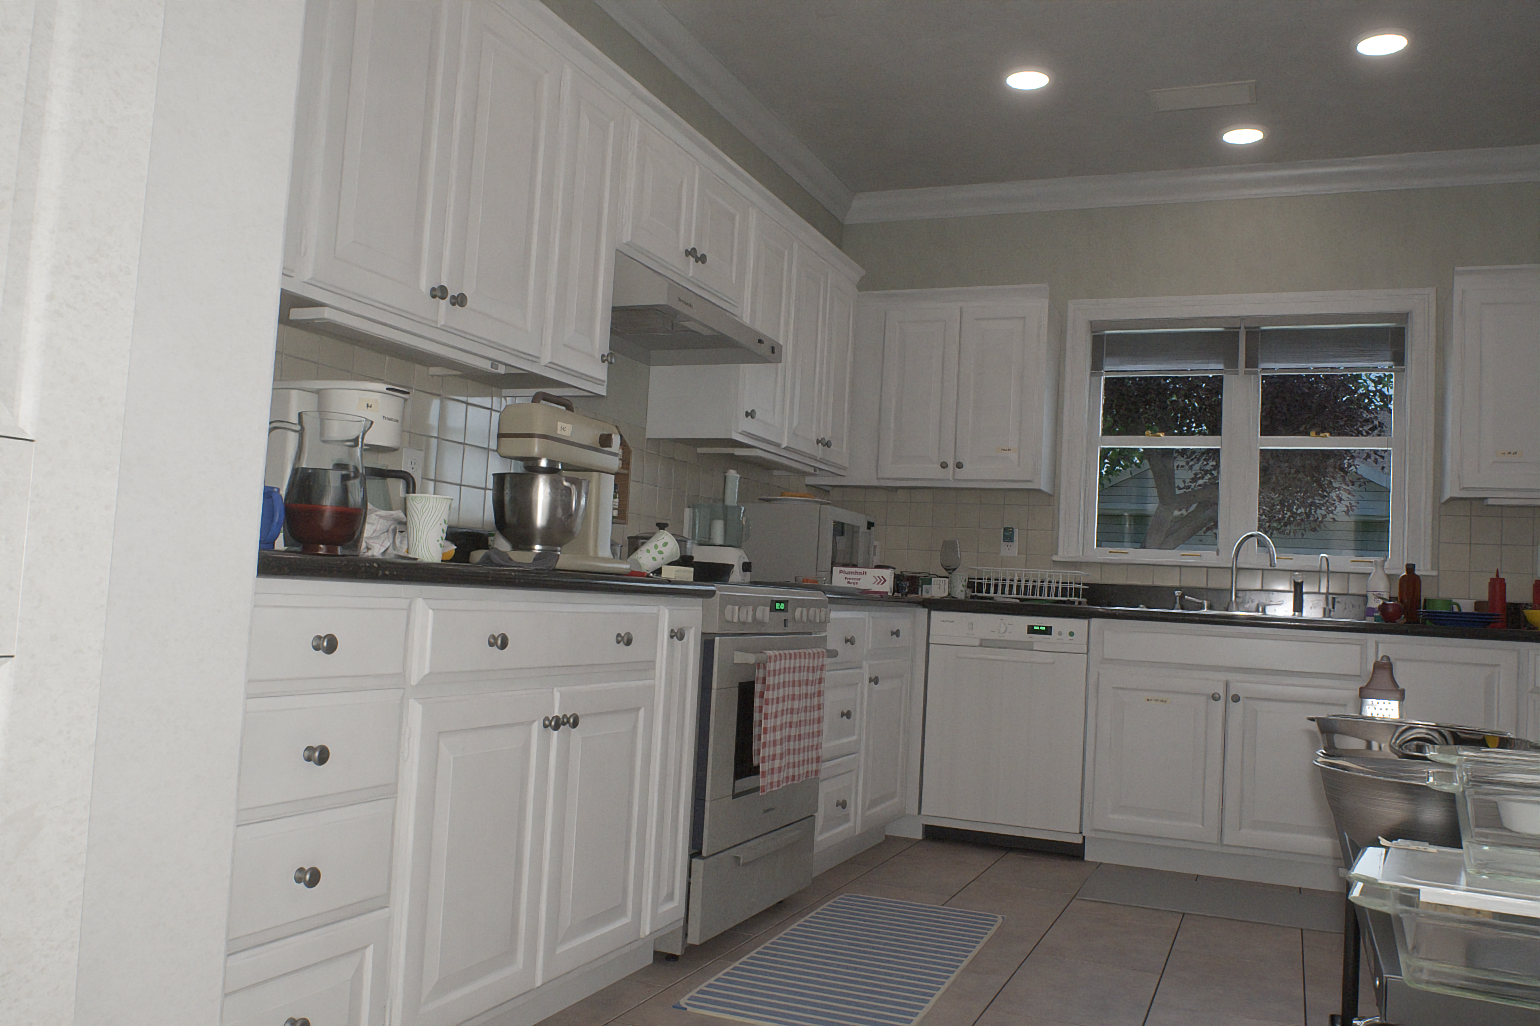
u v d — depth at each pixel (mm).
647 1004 2644
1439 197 4669
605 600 2553
